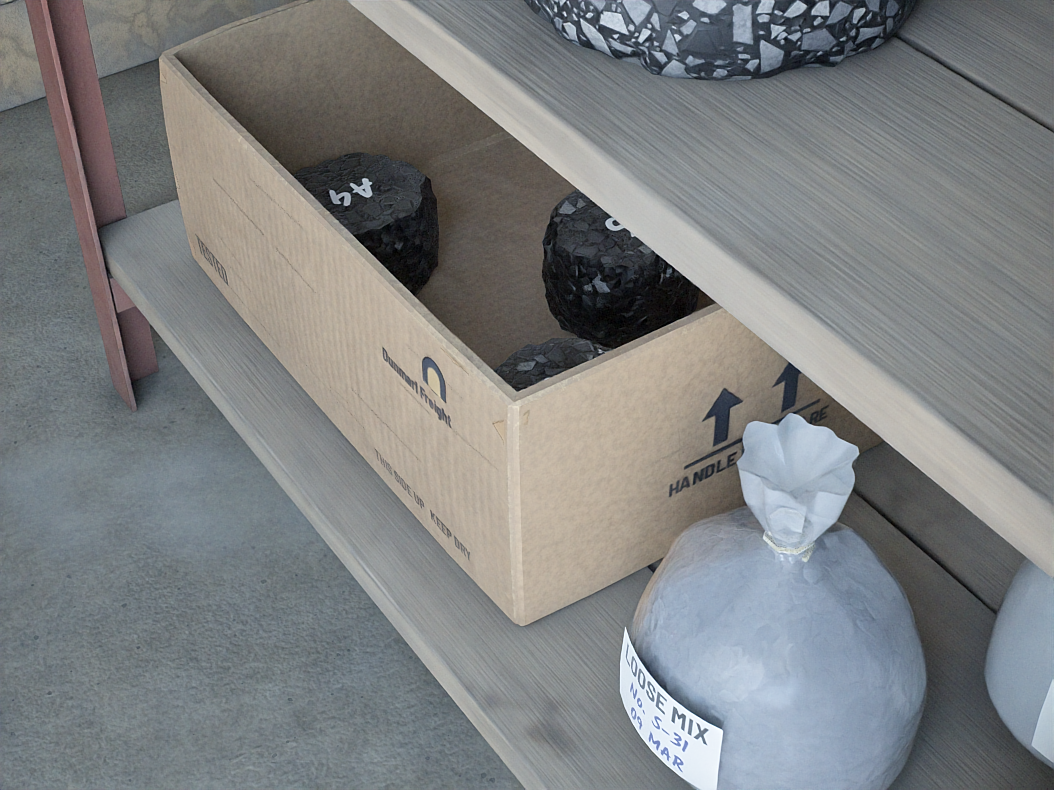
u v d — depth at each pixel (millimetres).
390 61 1146
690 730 769
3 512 1170
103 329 1219
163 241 1160
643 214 540
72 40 1086
